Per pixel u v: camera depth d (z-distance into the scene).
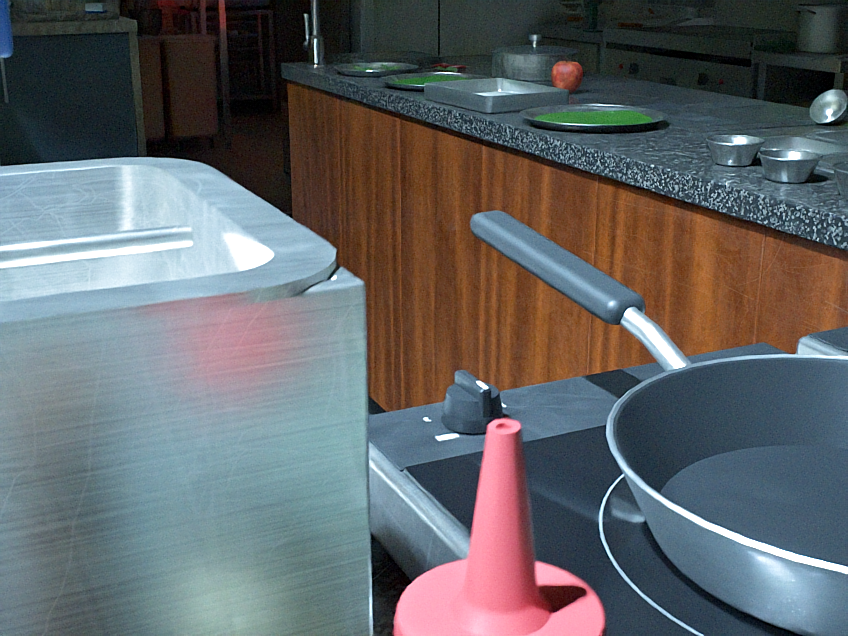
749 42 3.976
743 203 1.461
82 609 0.294
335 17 5.093
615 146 1.783
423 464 0.525
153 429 0.288
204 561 0.306
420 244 2.457
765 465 0.513
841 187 1.391
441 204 2.330
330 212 2.965
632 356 1.764
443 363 2.432
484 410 0.562
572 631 0.224
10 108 3.870
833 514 0.468
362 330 0.306
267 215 0.366
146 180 0.453
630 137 1.869
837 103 2.014
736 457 0.521
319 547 0.321
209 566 0.307
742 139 1.659
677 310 1.641
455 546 0.468
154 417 0.287
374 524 0.554
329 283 0.301
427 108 2.301
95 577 0.293
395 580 0.552
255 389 0.298
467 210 2.224
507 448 0.216
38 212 0.443
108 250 0.369
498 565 0.221
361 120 2.674
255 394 0.298
